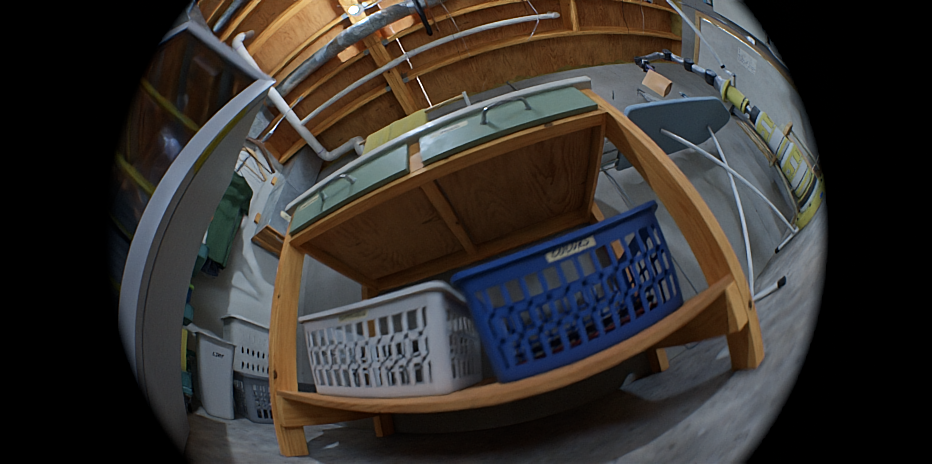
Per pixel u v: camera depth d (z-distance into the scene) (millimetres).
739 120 774
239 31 619
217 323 784
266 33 767
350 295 1150
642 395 394
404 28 1253
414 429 701
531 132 509
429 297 476
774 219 404
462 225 836
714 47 656
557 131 515
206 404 220
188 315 332
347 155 2060
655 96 1213
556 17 1260
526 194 757
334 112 1846
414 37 1455
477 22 1422
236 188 1002
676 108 608
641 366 573
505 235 1008
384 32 1342
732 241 578
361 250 826
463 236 857
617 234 408
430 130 612
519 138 519
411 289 480
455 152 545
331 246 764
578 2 1197
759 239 466
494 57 1750
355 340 480
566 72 1690
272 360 408
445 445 513
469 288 459
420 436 639
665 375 423
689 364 366
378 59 1377
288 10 697
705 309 253
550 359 358
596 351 337
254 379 528
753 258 465
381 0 1039
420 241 858
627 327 334
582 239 428
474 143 533
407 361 428
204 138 163
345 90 1451
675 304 311
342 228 700
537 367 359
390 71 1496
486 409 687
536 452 338
